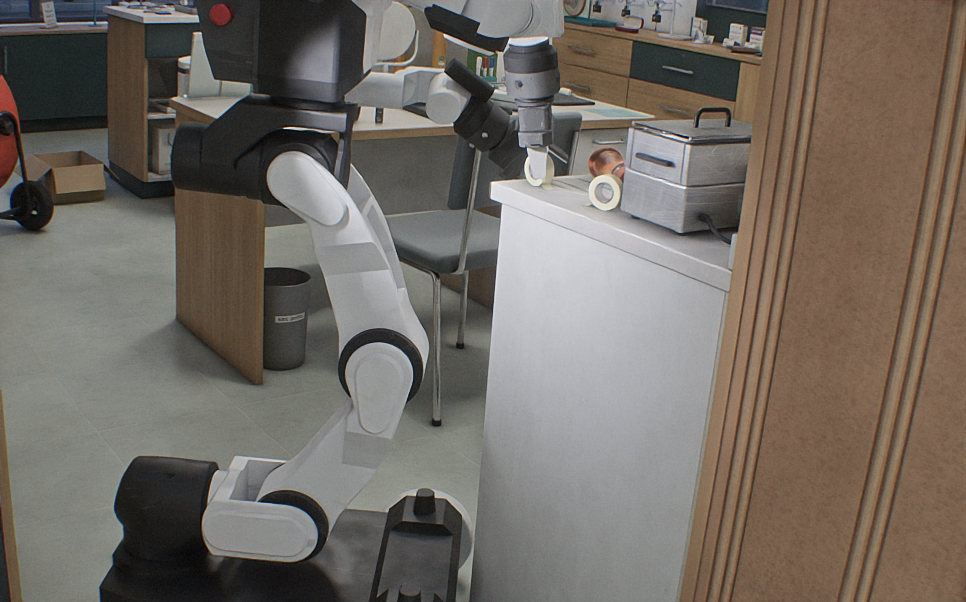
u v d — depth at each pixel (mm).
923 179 1248
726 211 1688
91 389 3147
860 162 1316
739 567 1562
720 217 1684
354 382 1856
